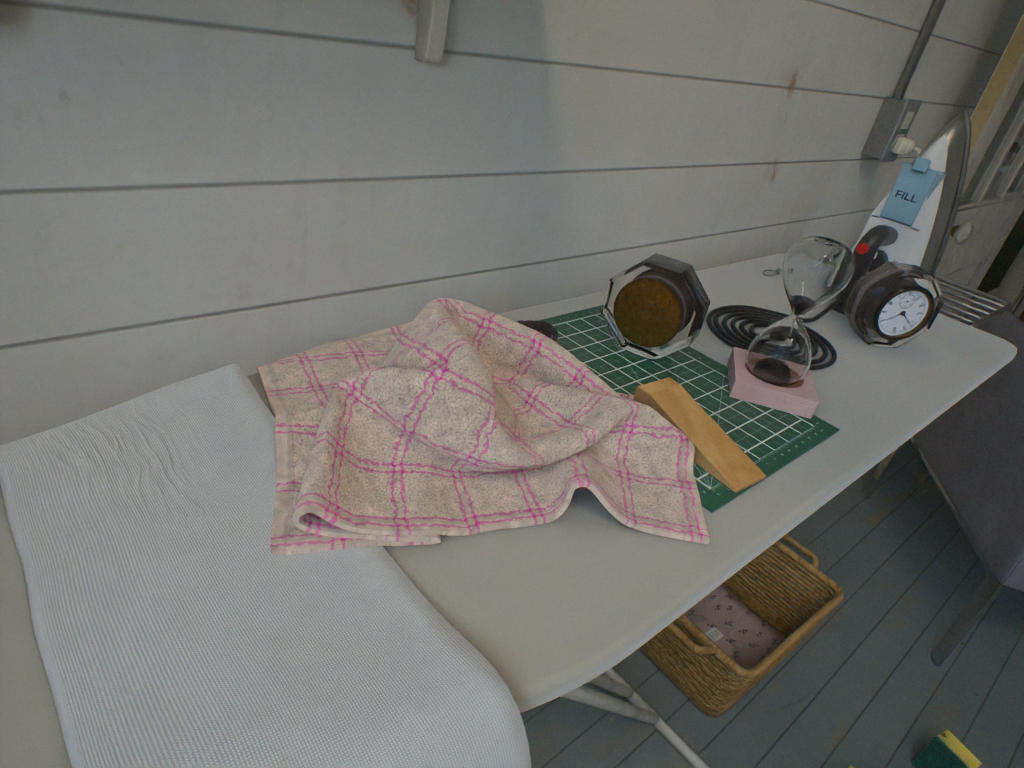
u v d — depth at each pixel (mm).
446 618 361
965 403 1654
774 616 1561
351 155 582
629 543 437
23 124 423
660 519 458
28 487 387
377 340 614
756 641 1477
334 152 570
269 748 275
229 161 517
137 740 276
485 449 433
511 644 354
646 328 657
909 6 1115
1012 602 1779
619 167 829
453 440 431
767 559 1557
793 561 1505
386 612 355
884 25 1092
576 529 440
